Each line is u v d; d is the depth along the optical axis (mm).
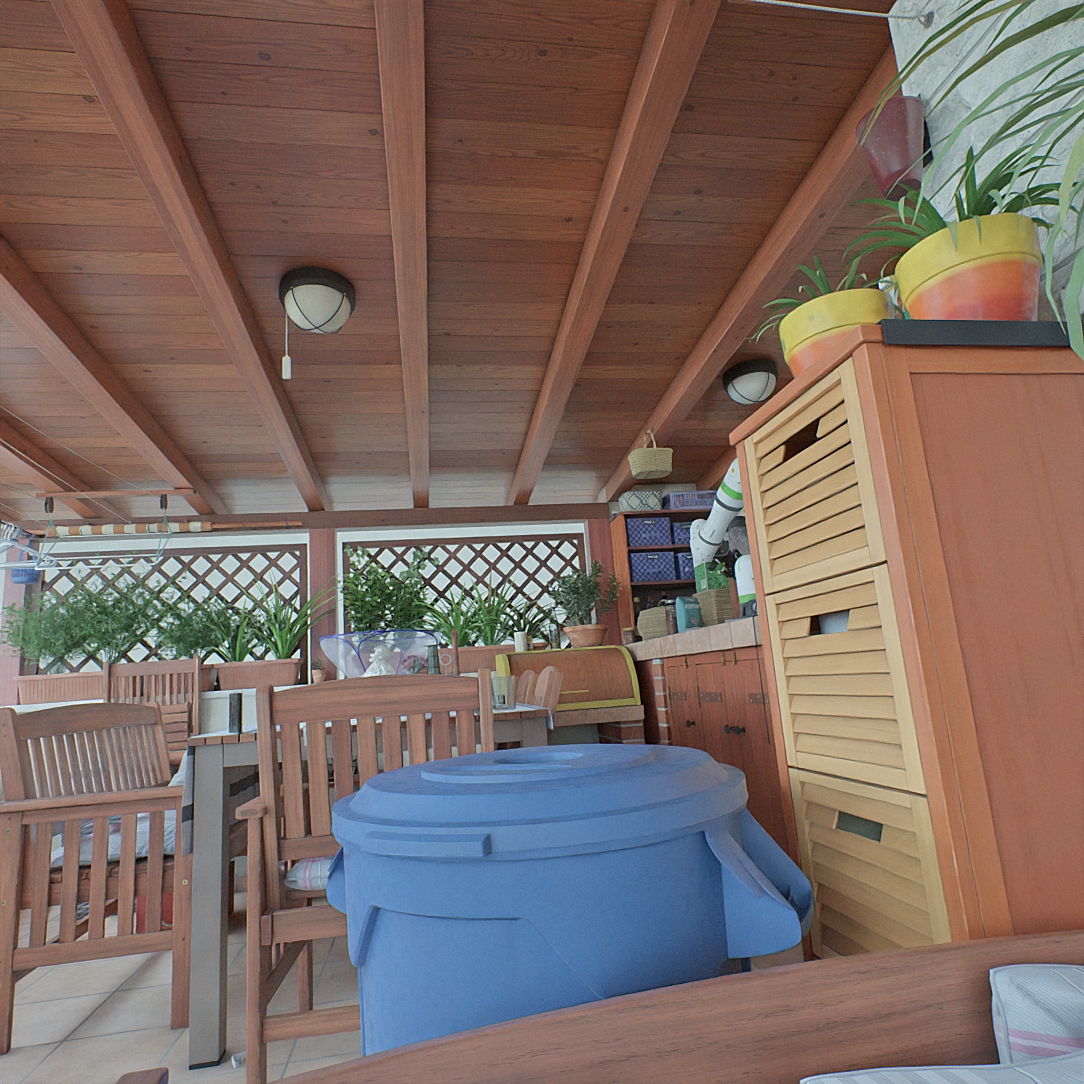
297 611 4153
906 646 817
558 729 4010
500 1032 566
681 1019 587
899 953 634
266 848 1559
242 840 2512
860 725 925
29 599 3928
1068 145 1028
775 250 2336
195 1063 1695
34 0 1481
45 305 2325
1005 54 1134
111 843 2112
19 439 3253
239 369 2689
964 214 969
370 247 2282
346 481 4171
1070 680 827
